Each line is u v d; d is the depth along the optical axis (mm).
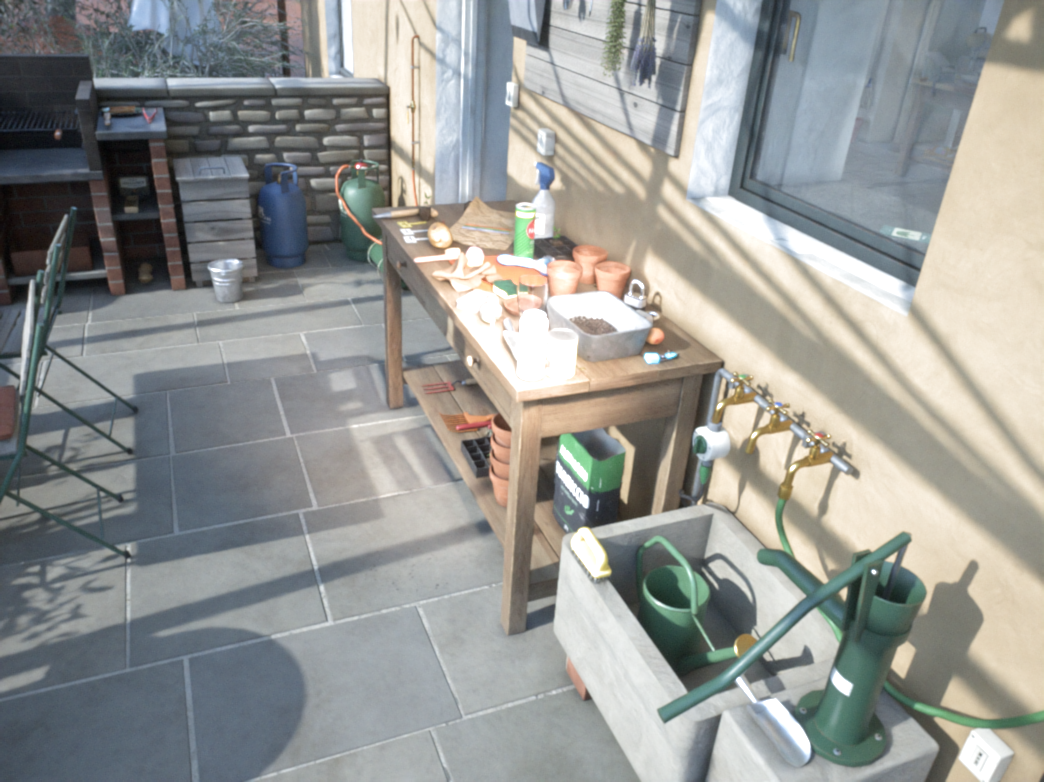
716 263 2195
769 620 2102
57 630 2375
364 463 3189
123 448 3125
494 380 2254
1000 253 1432
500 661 2366
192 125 4705
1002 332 1449
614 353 2162
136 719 2131
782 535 1866
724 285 2176
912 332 1631
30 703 2155
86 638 2355
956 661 1641
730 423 2239
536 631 2476
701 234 2239
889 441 1724
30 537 2712
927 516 1658
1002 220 1420
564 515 2591
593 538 2012
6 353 2811
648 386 2204
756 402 2043
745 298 2103
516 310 2365
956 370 1547
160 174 4213
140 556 2664
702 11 2100
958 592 1613
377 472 3142
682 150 2266
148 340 3985
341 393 3648
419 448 3300
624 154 2557
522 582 2366
